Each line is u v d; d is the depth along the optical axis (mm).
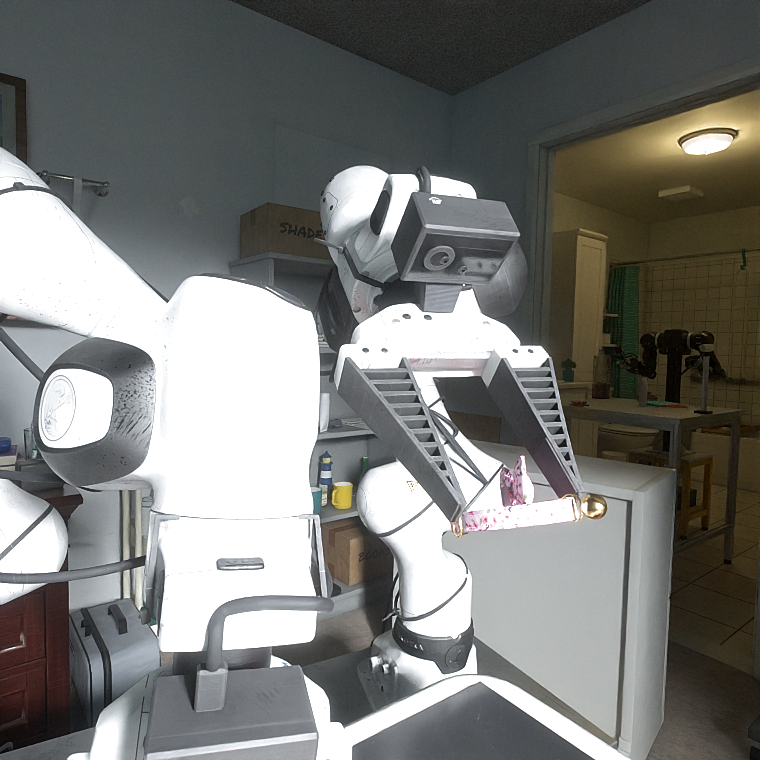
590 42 2285
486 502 801
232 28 2152
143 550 1771
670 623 2211
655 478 1455
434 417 791
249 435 272
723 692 1769
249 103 2213
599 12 2162
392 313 359
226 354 275
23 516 560
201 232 2124
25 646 1316
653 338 3420
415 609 796
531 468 1543
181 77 2043
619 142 3505
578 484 294
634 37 2139
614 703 1385
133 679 1467
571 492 295
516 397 344
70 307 450
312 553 336
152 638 1525
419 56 2520
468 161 2831
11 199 412
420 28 2298
